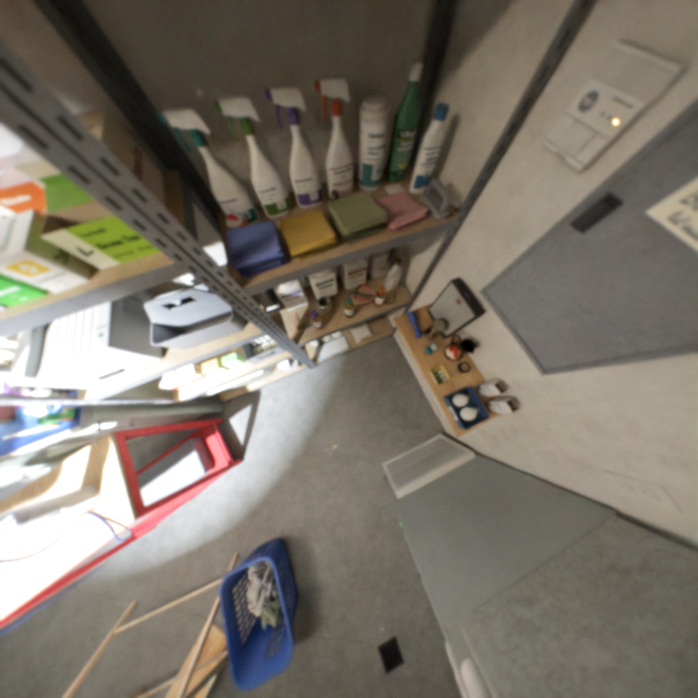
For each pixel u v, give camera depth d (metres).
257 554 1.132
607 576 0.397
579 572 0.424
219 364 1.095
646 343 0.314
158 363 0.748
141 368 0.741
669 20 0.233
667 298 0.277
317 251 0.562
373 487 1.383
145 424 1.105
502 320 0.564
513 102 0.409
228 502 1.356
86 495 0.697
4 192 0.330
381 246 0.602
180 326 0.757
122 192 0.263
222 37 0.374
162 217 0.309
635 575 0.379
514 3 0.348
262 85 0.450
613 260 0.315
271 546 1.176
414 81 0.468
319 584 1.195
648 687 0.266
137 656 1.080
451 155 0.596
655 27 0.243
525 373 0.652
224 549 1.260
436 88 0.552
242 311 0.615
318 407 1.585
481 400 0.827
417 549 0.677
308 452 1.468
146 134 0.434
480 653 0.373
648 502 0.449
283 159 0.600
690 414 0.342
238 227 0.542
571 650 0.328
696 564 0.355
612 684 0.281
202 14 0.345
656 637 0.302
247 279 0.539
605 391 0.456
